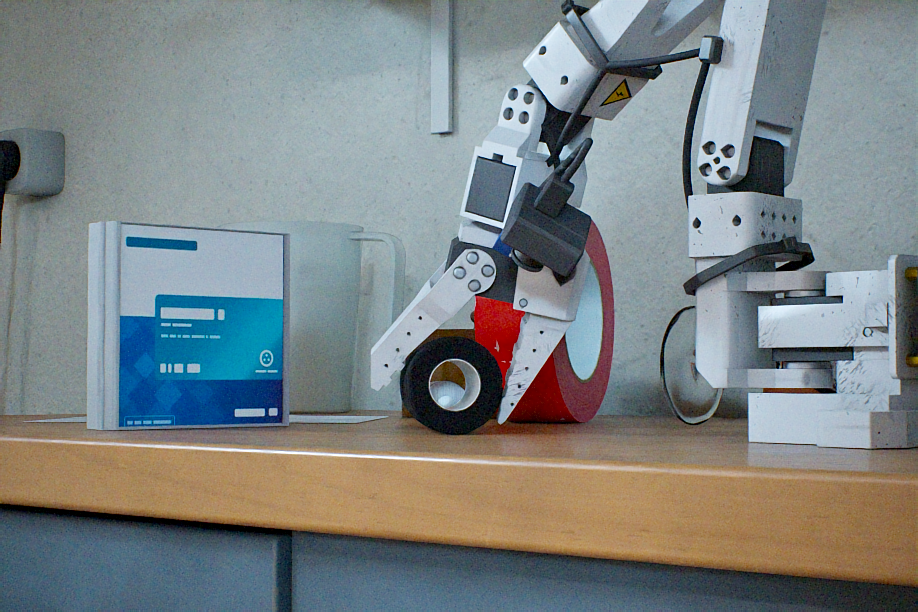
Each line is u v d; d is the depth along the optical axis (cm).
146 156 169.7
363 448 70.2
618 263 130.4
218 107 162.5
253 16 159.6
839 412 71.0
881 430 70.1
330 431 90.9
